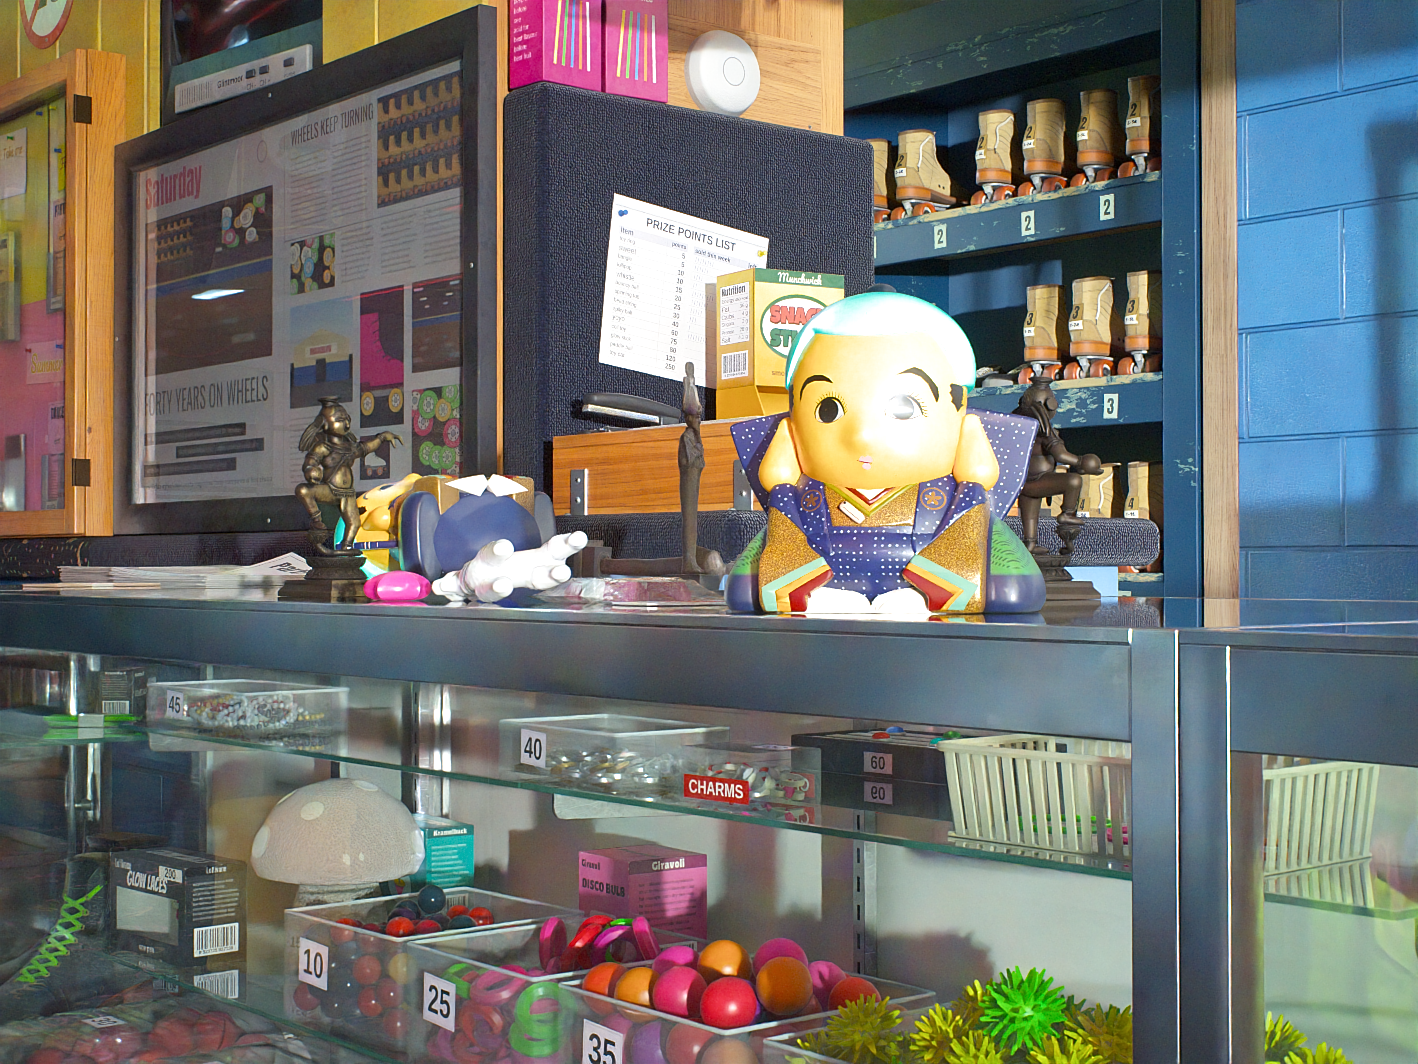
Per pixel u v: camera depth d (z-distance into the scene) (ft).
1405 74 11.547
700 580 5.636
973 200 14.289
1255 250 12.317
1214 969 2.752
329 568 5.672
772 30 10.248
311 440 5.699
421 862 6.708
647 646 3.735
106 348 12.044
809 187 9.949
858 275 10.153
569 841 7.415
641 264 9.272
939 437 3.753
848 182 10.118
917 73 14.553
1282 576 12.146
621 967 4.947
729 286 9.176
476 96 8.991
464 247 9.087
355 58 9.823
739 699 3.532
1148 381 12.939
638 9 9.337
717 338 9.261
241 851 9.995
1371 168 11.710
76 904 7.773
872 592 3.761
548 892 7.514
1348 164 11.827
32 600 6.033
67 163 12.041
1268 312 12.241
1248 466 12.340
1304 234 12.052
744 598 3.833
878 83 14.861
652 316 9.310
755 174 9.727
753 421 3.977
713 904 6.776
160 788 12.133
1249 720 2.715
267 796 9.790
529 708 7.622
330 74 10.012
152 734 7.265
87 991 7.658
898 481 3.748
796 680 3.418
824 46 10.476
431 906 6.060
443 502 6.067
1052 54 13.577
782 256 9.830
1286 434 12.134
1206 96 12.607
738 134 9.662
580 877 6.404
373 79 9.736
